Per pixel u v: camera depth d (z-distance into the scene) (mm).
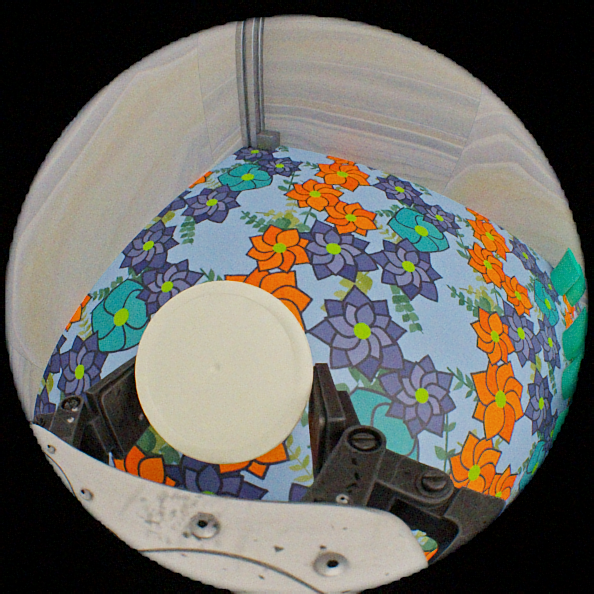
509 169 269
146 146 249
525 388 207
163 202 337
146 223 323
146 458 170
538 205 272
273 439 74
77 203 190
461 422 195
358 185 388
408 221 344
